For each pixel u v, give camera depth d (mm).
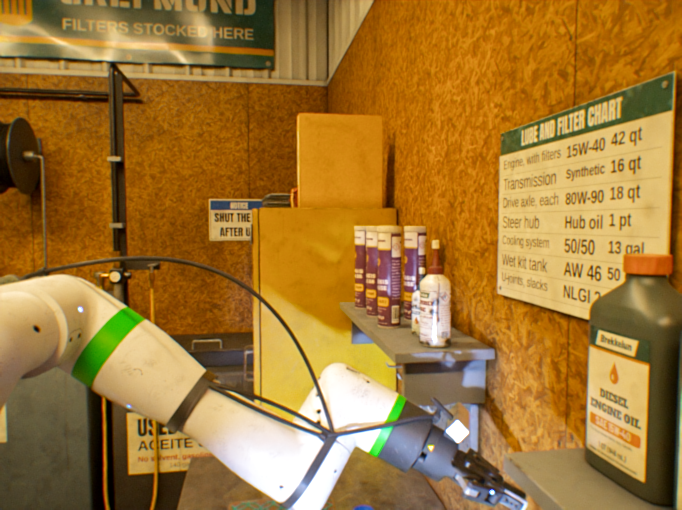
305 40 3270
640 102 641
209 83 3193
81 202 3116
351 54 2515
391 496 1381
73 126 3085
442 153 1331
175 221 3208
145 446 2576
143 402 759
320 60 3311
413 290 1323
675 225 601
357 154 1743
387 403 835
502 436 1025
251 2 3195
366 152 1748
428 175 1438
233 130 3232
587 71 755
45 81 3047
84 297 760
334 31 3127
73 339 710
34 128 3052
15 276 2444
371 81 2107
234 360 2740
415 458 809
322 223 1698
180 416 764
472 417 1114
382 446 820
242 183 3259
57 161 3082
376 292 1381
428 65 1428
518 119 951
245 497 1378
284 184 3301
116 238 2511
